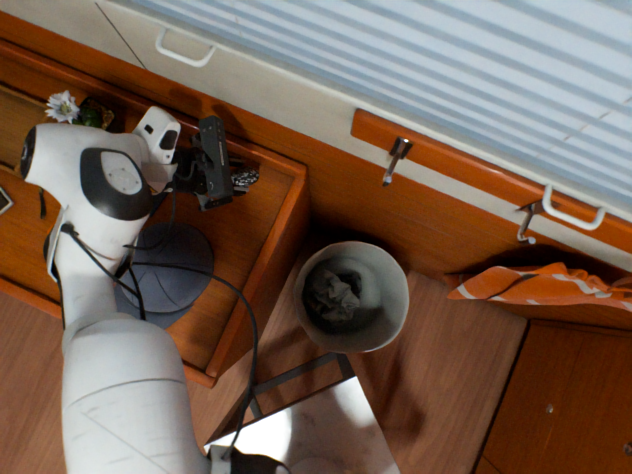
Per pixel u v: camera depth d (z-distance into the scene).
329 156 0.738
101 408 0.339
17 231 0.891
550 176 0.420
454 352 1.603
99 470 0.318
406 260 1.478
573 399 1.133
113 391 0.347
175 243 0.789
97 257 0.532
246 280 0.880
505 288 0.900
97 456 0.322
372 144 0.567
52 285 0.876
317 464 0.910
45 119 0.874
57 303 0.862
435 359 1.599
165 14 0.441
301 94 0.543
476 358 1.601
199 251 0.820
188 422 0.377
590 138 0.340
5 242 0.888
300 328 1.612
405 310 1.184
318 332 1.353
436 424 1.568
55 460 1.542
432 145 0.500
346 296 1.431
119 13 0.532
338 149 0.681
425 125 0.426
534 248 0.748
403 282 1.207
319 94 0.522
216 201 0.708
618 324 1.044
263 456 0.404
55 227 0.527
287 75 0.438
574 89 0.293
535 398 1.301
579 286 0.681
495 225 0.718
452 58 0.322
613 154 0.356
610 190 0.405
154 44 0.582
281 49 0.420
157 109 0.607
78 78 0.865
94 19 0.583
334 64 0.397
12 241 0.888
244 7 0.375
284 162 0.842
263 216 0.898
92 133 0.540
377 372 1.592
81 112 0.815
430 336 1.611
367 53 0.368
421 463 1.549
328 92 0.436
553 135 0.363
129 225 0.510
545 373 1.307
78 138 0.521
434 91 0.370
